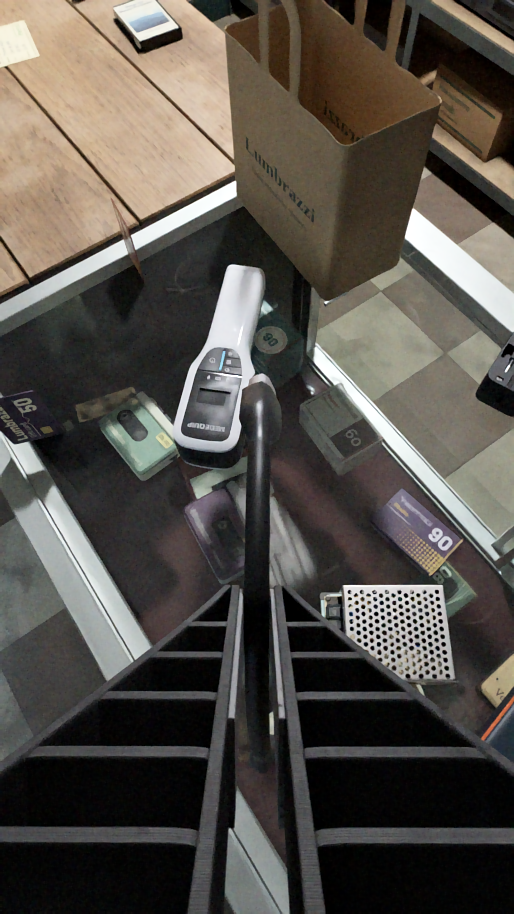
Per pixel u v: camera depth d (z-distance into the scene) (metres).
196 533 0.781
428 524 0.791
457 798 0.078
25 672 1.406
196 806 0.078
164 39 0.883
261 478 0.149
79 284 0.710
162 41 0.884
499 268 1.893
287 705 0.090
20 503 0.582
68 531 0.591
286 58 0.627
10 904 0.063
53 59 0.883
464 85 1.818
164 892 0.063
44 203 0.752
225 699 0.091
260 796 0.874
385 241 0.633
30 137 0.808
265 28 0.501
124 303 0.832
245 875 0.445
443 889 0.063
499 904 0.063
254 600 0.140
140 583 1.018
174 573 1.023
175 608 0.997
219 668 0.108
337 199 0.537
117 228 0.729
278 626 0.122
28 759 0.077
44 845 0.062
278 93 0.534
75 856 0.062
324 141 0.508
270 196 0.656
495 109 1.765
